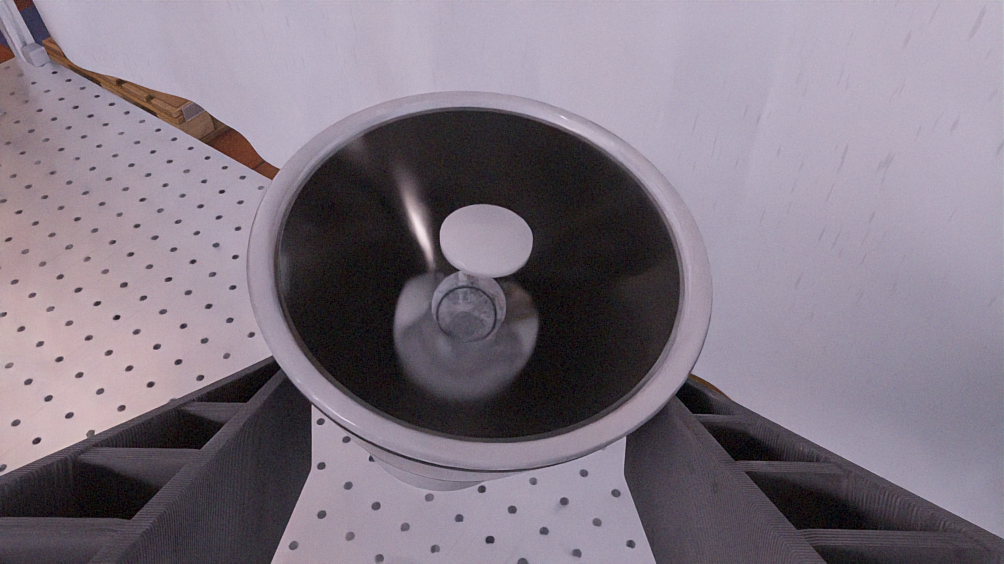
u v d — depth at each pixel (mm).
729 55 383
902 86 338
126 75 823
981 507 448
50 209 689
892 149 356
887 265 390
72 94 810
